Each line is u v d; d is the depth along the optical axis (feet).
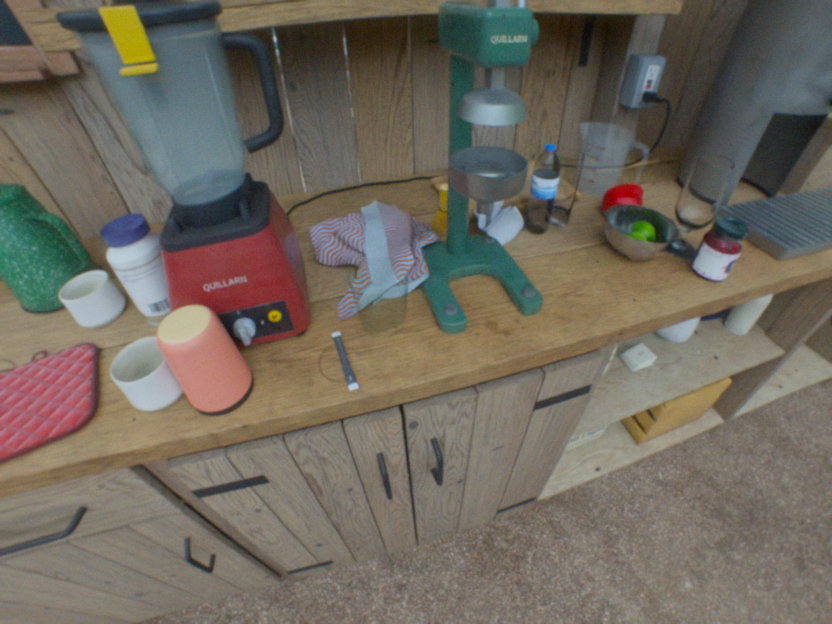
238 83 2.445
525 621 3.309
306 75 2.544
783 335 3.510
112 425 1.570
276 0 1.706
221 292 1.640
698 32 3.073
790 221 2.540
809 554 3.569
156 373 1.512
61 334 1.986
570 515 4.017
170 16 1.050
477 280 2.233
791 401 4.885
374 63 2.619
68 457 1.457
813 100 2.219
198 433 1.551
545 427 2.528
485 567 3.680
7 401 1.616
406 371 1.781
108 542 2.000
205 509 2.148
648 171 3.338
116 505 1.779
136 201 2.724
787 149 2.811
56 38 1.556
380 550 3.333
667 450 4.492
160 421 1.589
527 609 3.381
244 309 1.697
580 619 3.292
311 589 3.546
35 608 2.296
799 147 2.699
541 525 3.959
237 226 1.569
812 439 4.467
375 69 2.649
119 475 1.628
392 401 1.762
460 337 1.923
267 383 1.741
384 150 3.079
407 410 1.934
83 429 1.553
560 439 2.756
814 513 3.843
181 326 1.408
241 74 2.415
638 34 2.673
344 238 2.361
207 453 1.760
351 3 1.805
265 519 2.304
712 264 2.116
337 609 3.419
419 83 2.800
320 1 1.761
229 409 1.609
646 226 2.321
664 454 4.457
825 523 3.769
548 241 2.506
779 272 2.253
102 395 1.686
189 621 3.317
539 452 2.798
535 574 3.606
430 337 1.928
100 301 1.935
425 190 3.044
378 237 2.444
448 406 1.991
